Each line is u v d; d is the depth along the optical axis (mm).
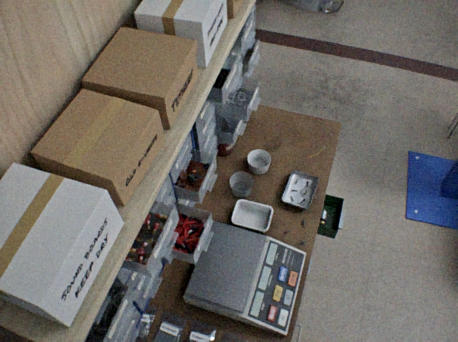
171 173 926
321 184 1398
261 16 3460
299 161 1457
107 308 755
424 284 2096
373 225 2302
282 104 2863
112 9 766
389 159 2562
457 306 2019
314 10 3480
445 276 2114
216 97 893
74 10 660
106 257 605
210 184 1412
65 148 624
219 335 1125
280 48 3211
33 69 605
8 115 580
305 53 3167
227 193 1388
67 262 502
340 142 2651
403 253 2200
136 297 886
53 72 652
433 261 2166
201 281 1130
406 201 2384
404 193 2416
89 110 669
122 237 623
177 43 750
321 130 1536
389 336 1955
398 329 1972
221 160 1470
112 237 608
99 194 550
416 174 2476
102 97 685
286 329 1099
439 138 2647
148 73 706
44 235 517
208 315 1157
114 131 641
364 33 3292
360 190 2437
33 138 646
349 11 3471
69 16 652
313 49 3192
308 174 1387
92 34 726
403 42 3218
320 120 1565
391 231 2277
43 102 648
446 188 2318
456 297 2046
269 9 3515
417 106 2815
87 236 535
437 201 2363
